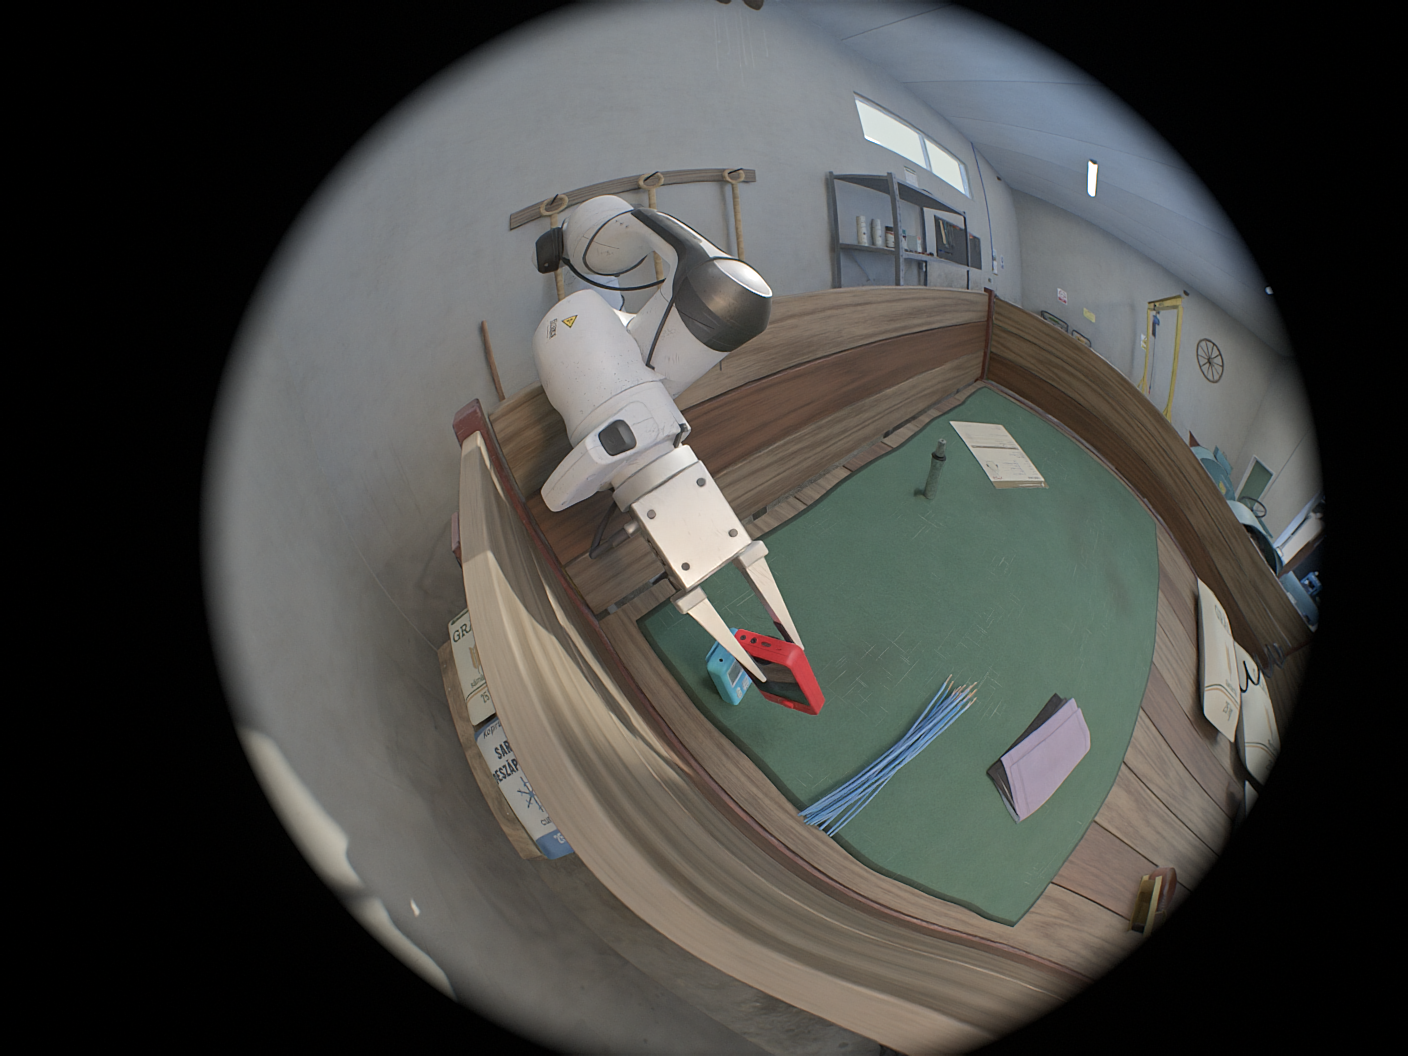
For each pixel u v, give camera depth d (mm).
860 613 583
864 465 837
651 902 52
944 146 1157
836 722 462
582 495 242
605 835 73
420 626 1163
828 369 636
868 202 1554
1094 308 2873
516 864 494
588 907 486
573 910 432
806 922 80
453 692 1050
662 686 516
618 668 498
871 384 747
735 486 647
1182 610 340
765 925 59
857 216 1480
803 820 362
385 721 399
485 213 434
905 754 397
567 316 227
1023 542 648
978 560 631
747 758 435
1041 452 873
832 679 510
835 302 549
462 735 904
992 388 1170
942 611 567
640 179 775
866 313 612
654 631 581
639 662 544
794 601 608
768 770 420
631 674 530
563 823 72
